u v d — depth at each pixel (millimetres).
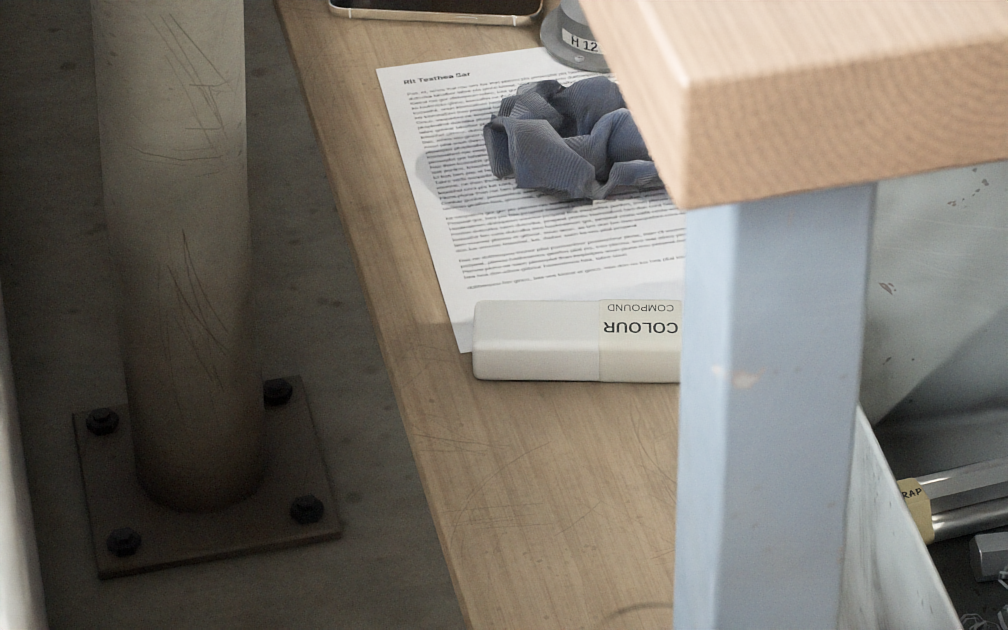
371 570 1675
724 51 604
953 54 609
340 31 1760
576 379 1475
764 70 600
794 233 660
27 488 1685
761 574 739
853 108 612
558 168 1565
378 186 1626
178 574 1675
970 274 1376
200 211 1550
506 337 1464
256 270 1914
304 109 2069
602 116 1617
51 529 1709
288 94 2086
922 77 611
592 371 1471
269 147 2031
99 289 1900
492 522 1394
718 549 729
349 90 1706
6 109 2077
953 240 1358
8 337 1857
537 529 1390
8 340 1842
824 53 603
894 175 629
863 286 678
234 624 1641
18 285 1905
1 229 1957
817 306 678
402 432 1775
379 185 1626
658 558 1371
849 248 668
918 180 1327
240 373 1648
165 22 1460
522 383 1480
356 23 1767
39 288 1902
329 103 1696
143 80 1485
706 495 727
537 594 1353
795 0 620
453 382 1482
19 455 1630
